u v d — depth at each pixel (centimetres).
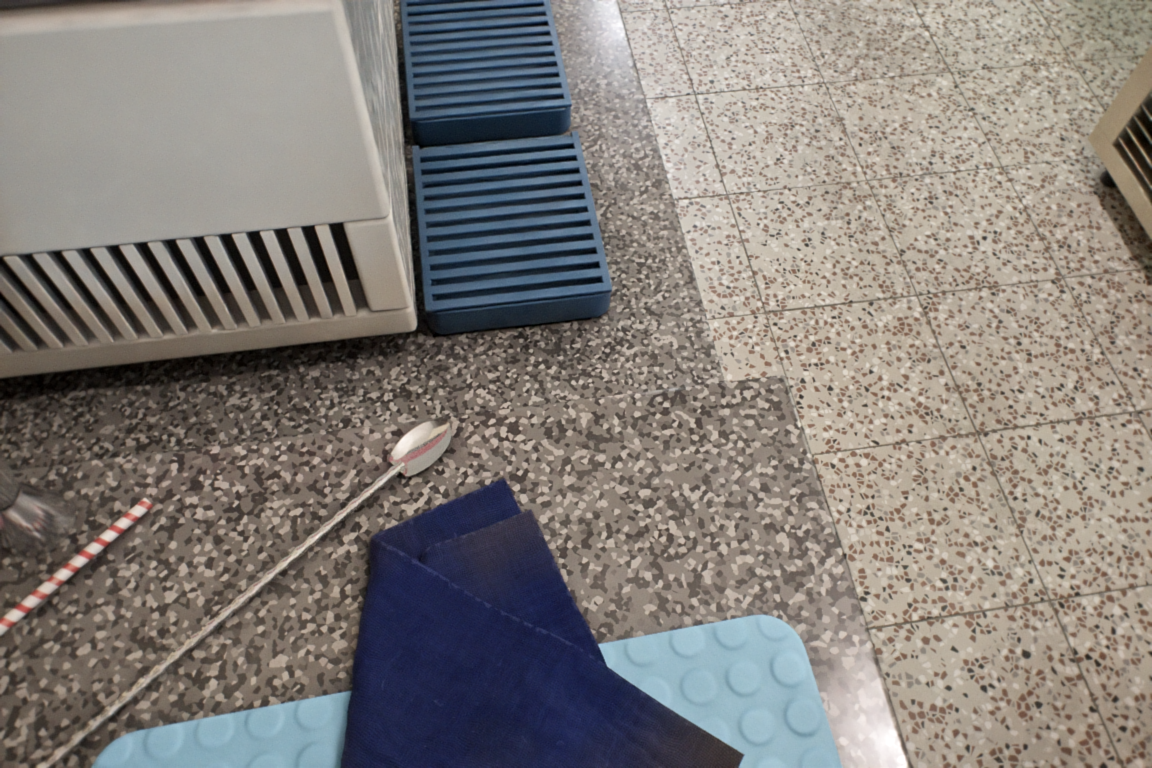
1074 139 192.2
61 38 40.0
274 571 44.5
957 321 166.0
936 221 178.8
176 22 40.2
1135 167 172.8
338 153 48.2
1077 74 203.3
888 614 136.7
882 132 191.6
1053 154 189.6
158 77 42.5
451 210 73.4
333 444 48.9
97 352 59.6
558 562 45.8
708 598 45.0
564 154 72.5
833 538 46.9
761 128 191.2
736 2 213.4
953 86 200.0
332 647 43.2
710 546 46.4
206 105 44.2
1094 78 202.7
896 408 155.9
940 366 160.7
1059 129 193.7
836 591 45.4
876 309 167.0
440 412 63.8
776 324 164.5
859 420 154.4
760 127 191.4
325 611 44.1
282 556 45.5
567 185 75.2
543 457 48.9
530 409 50.4
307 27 41.5
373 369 65.5
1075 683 132.1
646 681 42.4
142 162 46.6
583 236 72.3
